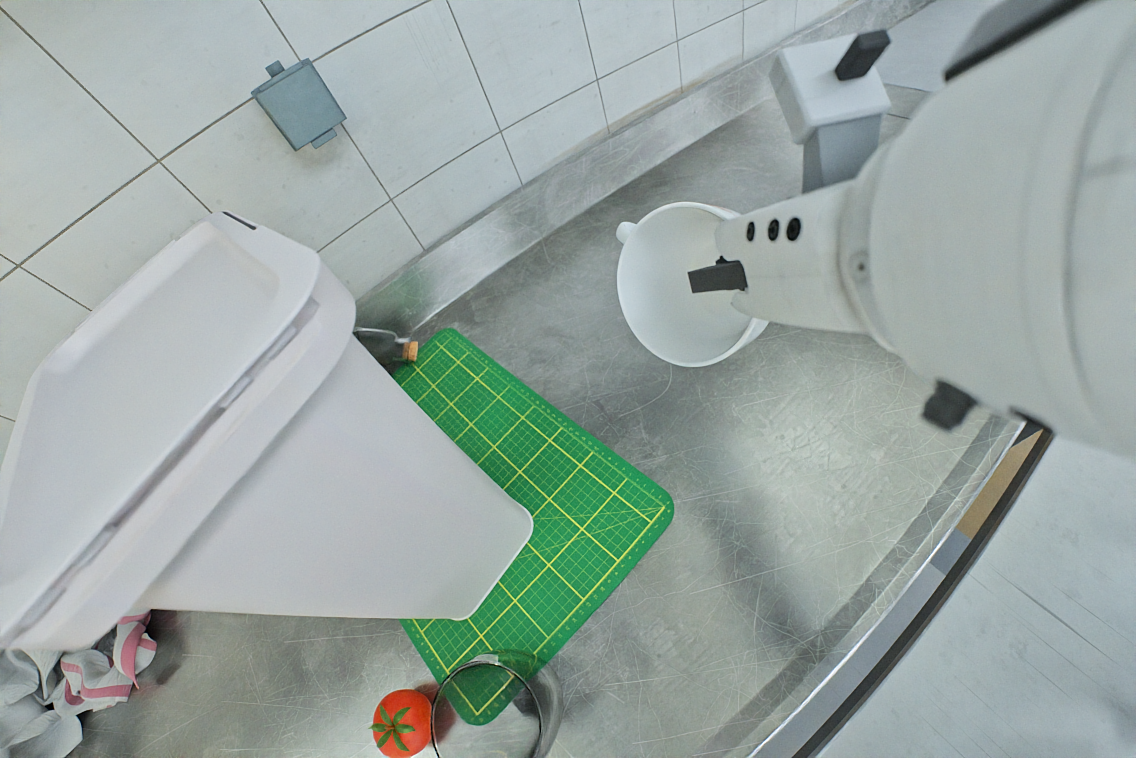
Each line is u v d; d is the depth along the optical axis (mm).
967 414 76
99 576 106
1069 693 245
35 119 285
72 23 267
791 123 141
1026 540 311
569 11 519
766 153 681
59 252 346
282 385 136
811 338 447
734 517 365
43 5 251
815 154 140
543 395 511
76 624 102
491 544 348
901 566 291
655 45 628
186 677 409
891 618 666
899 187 74
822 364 425
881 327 107
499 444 485
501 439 488
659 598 343
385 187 534
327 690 364
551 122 618
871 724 278
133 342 214
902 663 295
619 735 287
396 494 226
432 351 611
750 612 314
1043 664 260
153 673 423
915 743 261
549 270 645
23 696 374
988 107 54
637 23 585
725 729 269
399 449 216
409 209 574
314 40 383
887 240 78
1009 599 292
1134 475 305
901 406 371
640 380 484
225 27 332
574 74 586
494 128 572
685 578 347
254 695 377
